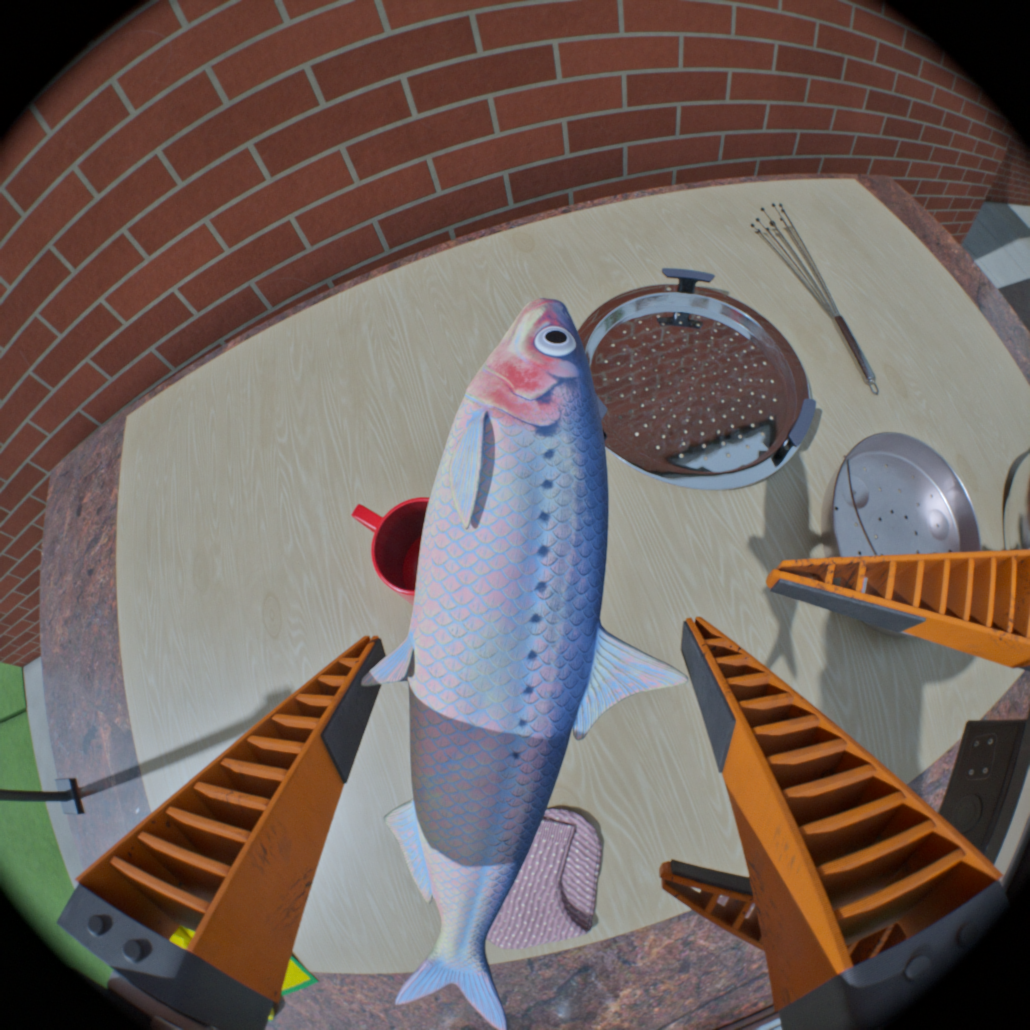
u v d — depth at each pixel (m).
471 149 0.593
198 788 0.072
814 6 0.343
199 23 0.236
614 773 0.382
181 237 0.512
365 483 0.516
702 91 0.560
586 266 0.585
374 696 0.124
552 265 0.593
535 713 0.112
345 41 0.361
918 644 0.366
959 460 0.420
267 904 0.057
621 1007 0.284
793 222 0.584
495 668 0.113
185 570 0.515
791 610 0.406
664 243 0.587
